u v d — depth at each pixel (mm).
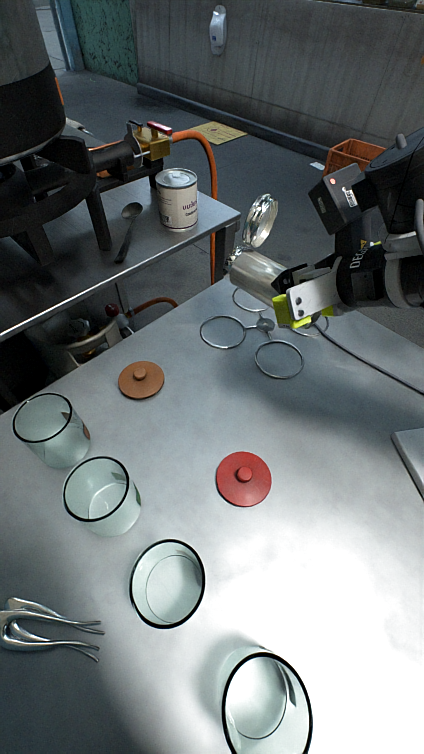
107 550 344
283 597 323
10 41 344
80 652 293
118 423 434
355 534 358
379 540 355
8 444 413
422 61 2207
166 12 3329
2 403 1369
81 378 477
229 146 3101
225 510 371
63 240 601
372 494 385
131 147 672
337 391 472
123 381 463
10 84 357
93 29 4196
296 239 2161
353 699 280
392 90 2387
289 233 2204
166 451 412
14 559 338
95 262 562
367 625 311
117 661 292
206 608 316
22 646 291
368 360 508
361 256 279
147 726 268
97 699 277
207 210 677
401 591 328
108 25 3986
